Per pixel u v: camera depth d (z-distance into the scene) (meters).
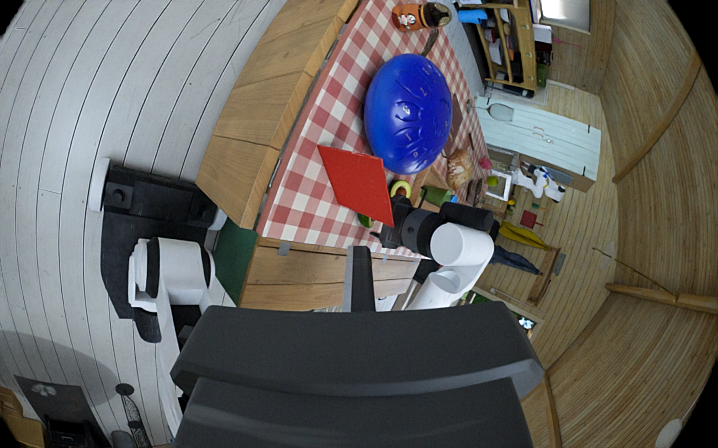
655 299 0.748
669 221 0.694
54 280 0.496
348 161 0.437
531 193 2.786
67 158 0.467
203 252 0.507
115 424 0.754
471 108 1.022
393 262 1.658
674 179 0.576
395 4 0.445
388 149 0.474
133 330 0.878
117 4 0.327
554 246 2.496
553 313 2.347
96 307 0.696
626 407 0.445
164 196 0.720
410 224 0.447
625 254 1.587
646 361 0.530
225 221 1.046
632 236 1.441
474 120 1.103
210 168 0.623
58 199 0.474
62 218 0.506
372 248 0.776
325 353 0.052
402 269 1.830
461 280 0.408
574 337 2.056
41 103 0.271
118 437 0.706
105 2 0.275
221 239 1.048
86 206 0.597
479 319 0.057
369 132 0.472
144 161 0.747
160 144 0.775
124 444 0.689
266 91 0.496
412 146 0.471
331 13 0.412
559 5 1.150
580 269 2.200
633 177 1.392
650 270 0.972
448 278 0.435
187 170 0.909
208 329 0.058
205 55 0.744
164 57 0.622
